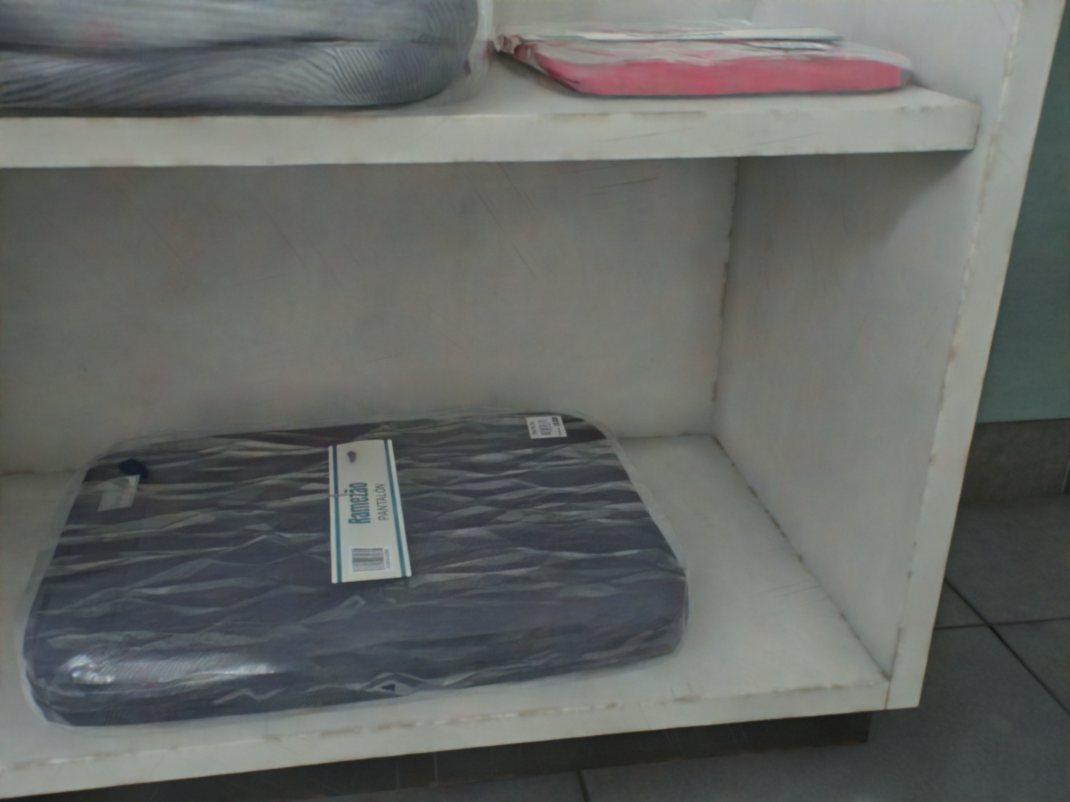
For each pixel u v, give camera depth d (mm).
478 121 409
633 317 758
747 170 705
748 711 537
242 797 562
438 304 732
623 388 780
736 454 754
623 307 754
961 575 775
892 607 536
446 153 412
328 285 715
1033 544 816
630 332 763
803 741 606
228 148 399
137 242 685
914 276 497
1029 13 412
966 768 598
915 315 498
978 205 443
